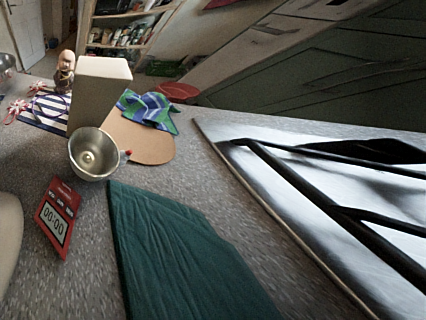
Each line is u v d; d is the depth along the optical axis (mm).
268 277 188
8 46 1962
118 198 209
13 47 2073
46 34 3025
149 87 1846
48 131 321
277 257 198
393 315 185
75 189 225
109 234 191
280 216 217
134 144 276
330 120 856
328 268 196
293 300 182
